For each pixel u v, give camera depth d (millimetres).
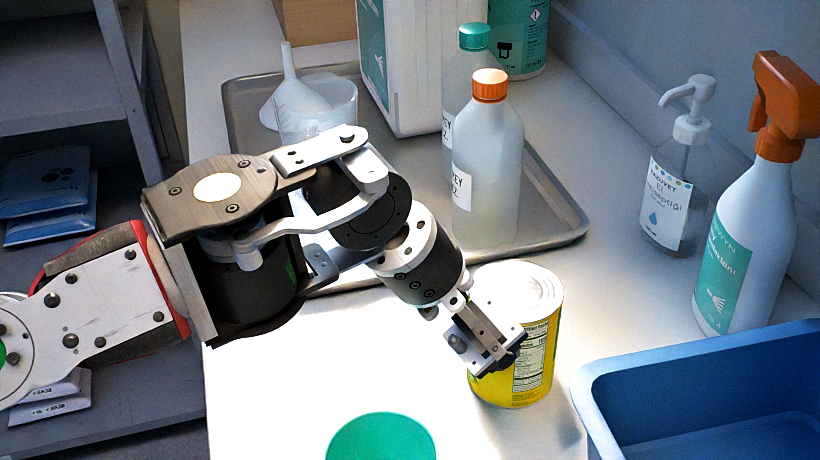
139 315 381
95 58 1322
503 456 590
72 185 1454
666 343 682
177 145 1701
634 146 958
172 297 402
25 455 1561
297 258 452
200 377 1696
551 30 1185
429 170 923
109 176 1680
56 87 1233
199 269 418
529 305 582
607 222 831
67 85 1238
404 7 868
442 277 502
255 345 695
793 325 572
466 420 619
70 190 1448
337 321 717
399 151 960
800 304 718
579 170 917
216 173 420
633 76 968
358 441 515
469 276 517
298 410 633
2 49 1366
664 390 562
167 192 410
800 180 735
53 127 1173
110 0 1085
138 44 1367
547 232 816
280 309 445
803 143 573
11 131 1159
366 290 752
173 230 384
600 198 868
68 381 1570
